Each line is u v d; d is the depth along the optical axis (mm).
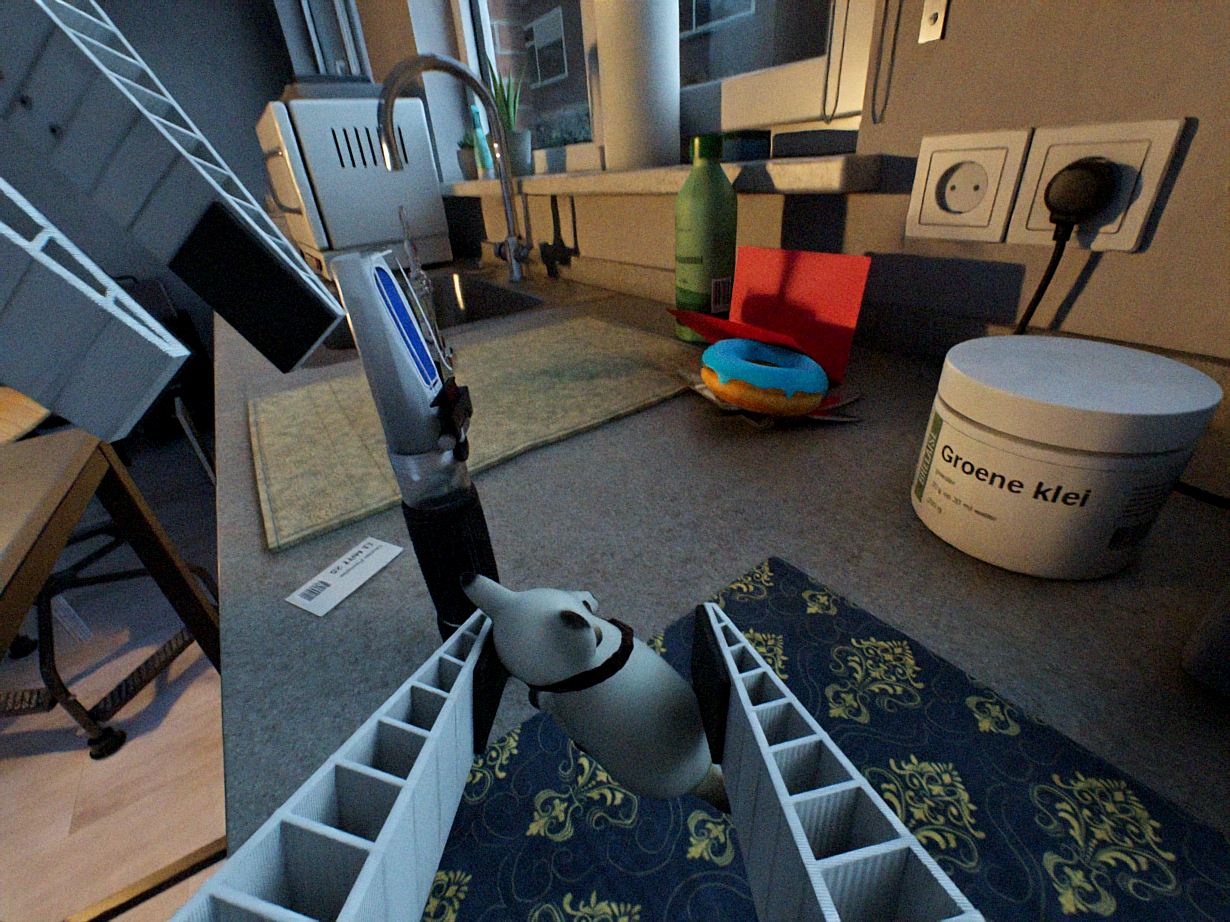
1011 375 233
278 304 112
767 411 365
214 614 708
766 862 75
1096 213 365
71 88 99
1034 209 393
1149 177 338
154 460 2470
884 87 456
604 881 150
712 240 526
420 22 1208
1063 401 207
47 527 421
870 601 238
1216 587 228
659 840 159
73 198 2313
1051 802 159
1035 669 201
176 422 2586
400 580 273
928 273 479
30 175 2211
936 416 263
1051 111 372
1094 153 355
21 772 1120
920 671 203
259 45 2487
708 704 112
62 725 1220
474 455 381
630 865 153
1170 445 200
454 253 1432
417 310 455
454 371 505
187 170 104
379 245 1139
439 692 91
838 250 544
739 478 336
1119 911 134
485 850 159
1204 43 305
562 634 99
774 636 223
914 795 164
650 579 261
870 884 65
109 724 1215
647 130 689
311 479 367
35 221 67
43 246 68
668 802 168
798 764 83
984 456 234
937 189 445
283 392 532
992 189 411
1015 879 143
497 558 284
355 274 139
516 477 358
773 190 517
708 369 379
